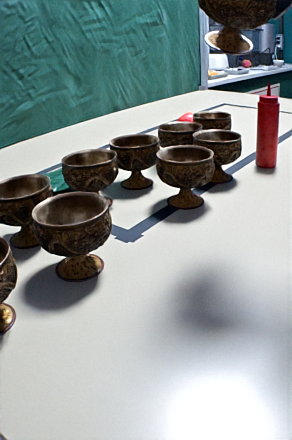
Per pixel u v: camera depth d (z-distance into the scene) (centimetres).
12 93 118.7
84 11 130.0
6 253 42.9
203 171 67.4
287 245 59.1
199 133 84.3
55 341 43.4
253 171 88.8
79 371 39.3
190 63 194.2
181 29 179.6
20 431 32.3
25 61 118.3
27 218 58.6
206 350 41.1
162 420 33.3
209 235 63.4
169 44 176.3
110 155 74.7
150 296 50.2
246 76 257.2
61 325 45.9
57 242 48.5
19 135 126.1
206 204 73.9
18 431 32.3
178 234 64.2
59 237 48.2
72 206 57.4
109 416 34.0
